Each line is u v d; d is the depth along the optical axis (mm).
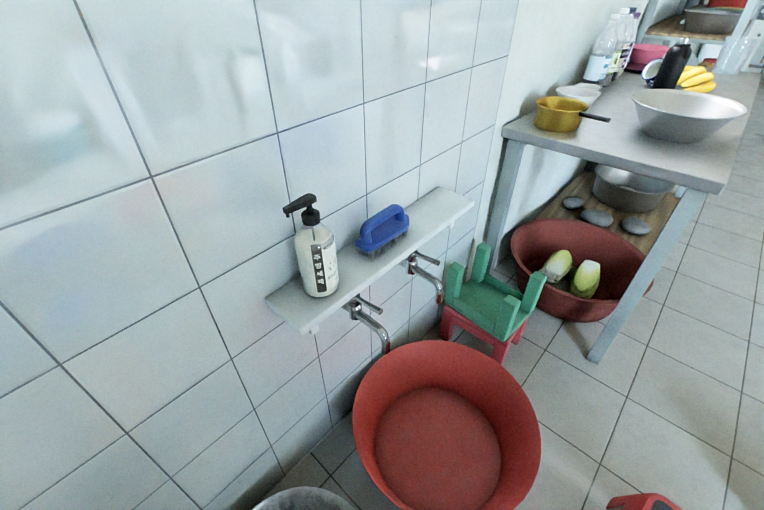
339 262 785
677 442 1158
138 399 589
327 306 685
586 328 1525
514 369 1379
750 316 1559
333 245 653
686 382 1322
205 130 490
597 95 1274
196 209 528
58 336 459
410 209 947
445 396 1294
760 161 2740
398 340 1304
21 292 410
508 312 1158
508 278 1776
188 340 615
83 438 544
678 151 1016
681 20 2285
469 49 872
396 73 720
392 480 1083
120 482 632
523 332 1516
